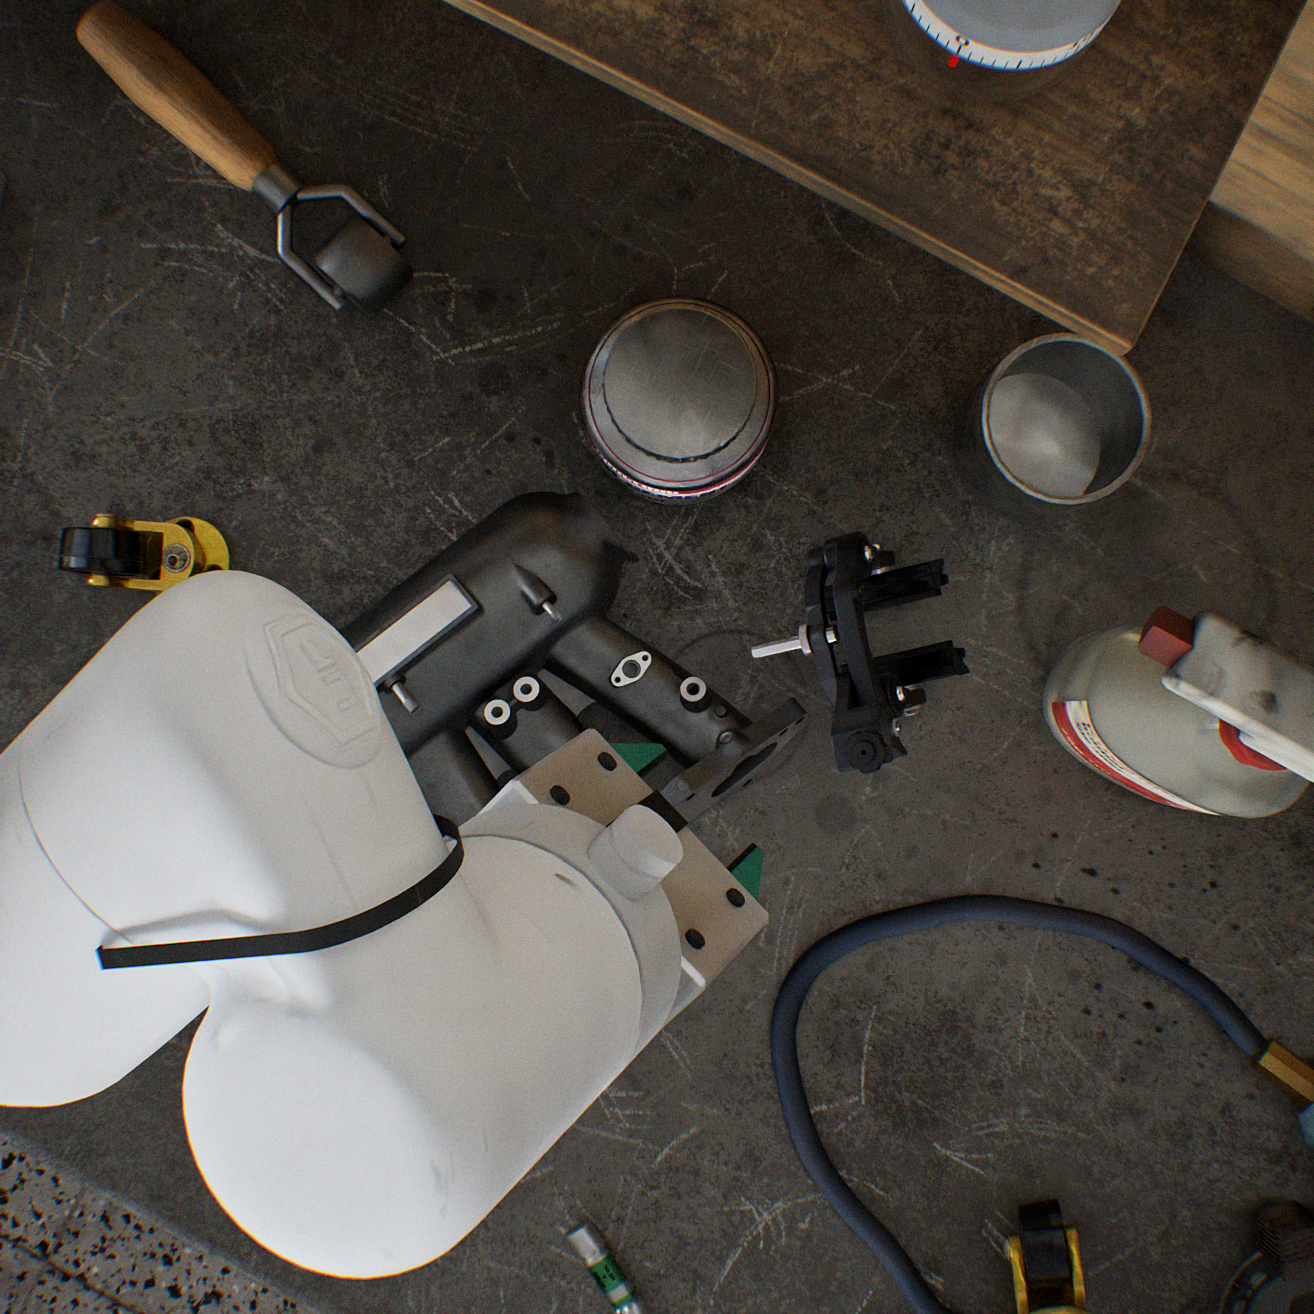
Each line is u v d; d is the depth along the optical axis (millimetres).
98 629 952
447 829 506
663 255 956
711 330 866
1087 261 600
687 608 952
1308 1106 920
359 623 895
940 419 955
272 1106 461
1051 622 952
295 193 932
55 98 958
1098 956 948
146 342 955
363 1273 469
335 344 955
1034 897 949
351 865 461
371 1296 944
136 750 453
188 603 465
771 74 601
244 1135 466
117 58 931
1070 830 950
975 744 951
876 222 611
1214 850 950
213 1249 944
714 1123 946
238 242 956
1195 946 948
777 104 601
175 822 452
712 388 865
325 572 952
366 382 955
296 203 943
